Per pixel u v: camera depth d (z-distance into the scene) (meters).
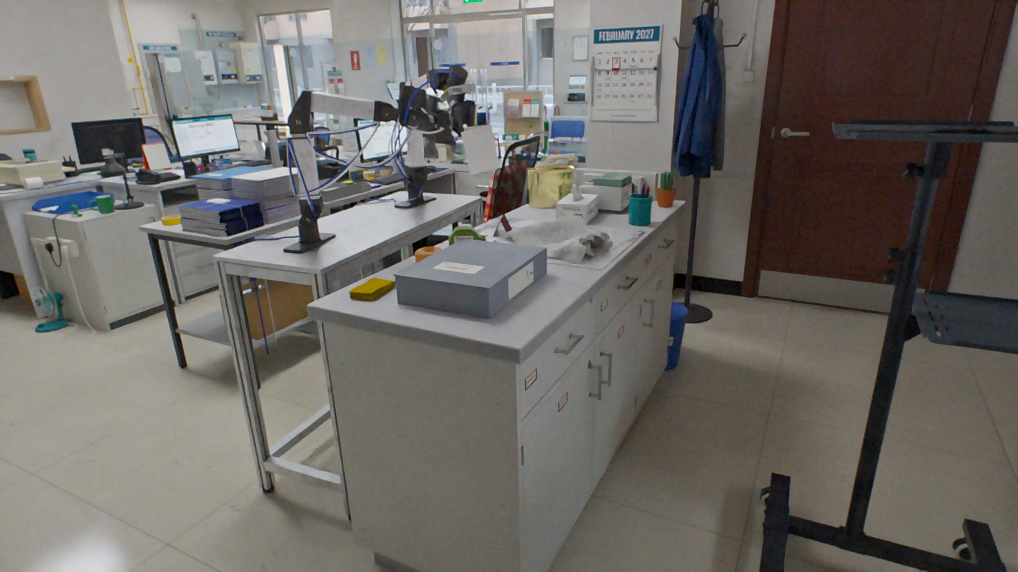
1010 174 2.961
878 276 3.373
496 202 3.172
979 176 3.020
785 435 2.353
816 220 3.425
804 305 3.594
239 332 1.897
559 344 1.494
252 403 1.981
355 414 1.579
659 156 3.393
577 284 1.583
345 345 1.512
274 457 2.075
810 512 1.949
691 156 3.118
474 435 1.402
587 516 1.959
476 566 1.545
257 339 2.806
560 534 1.712
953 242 3.145
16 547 1.897
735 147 3.508
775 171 3.449
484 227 2.167
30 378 2.975
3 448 2.412
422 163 2.371
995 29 2.806
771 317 3.439
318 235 1.895
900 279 1.416
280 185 2.757
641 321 2.215
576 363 1.629
